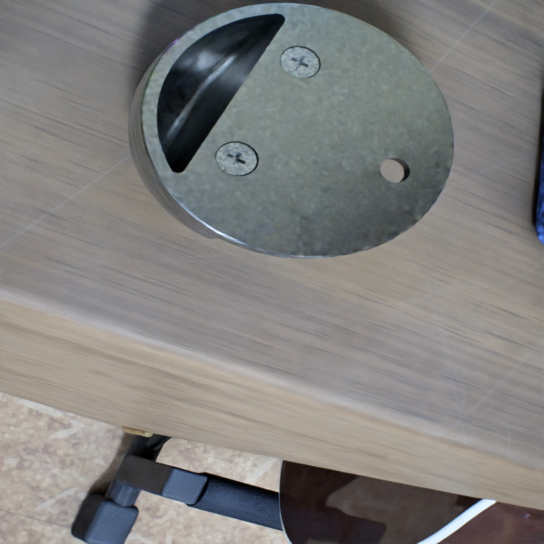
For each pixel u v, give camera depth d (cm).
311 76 15.9
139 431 75.8
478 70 20.0
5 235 16.4
